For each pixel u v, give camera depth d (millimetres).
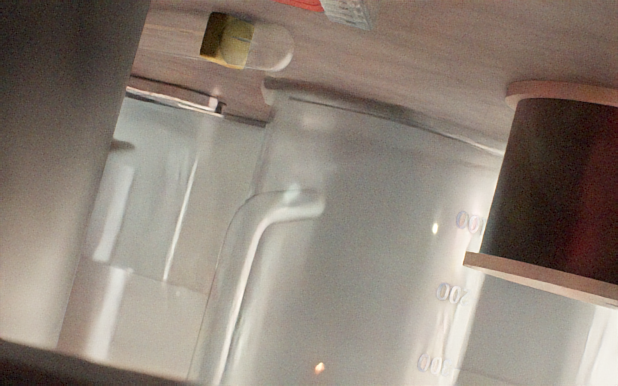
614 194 333
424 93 429
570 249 337
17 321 308
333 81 458
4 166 297
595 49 295
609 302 356
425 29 326
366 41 364
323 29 364
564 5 263
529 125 356
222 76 527
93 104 315
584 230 336
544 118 351
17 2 293
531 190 349
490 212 368
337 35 367
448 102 434
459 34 320
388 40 354
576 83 341
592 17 266
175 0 380
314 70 444
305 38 386
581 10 263
